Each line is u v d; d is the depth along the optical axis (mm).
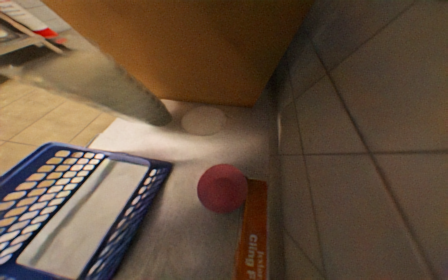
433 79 83
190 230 207
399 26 109
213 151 294
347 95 146
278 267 199
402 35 106
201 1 129
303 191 182
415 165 82
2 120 537
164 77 273
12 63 807
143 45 194
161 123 338
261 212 191
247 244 169
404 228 81
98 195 217
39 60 840
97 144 295
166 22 155
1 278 171
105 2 140
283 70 404
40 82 700
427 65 87
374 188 101
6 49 641
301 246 162
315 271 135
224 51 187
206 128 333
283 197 232
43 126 526
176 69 242
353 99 137
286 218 208
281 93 373
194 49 190
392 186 91
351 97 140
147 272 178
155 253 190
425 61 89
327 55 199
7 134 498
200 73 245
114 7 144
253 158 287
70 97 635
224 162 279
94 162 270
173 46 189
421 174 79
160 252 191
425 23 93
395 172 91
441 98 78
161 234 203
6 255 170
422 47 92
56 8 153
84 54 908
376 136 108
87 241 181
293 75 315
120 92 671
